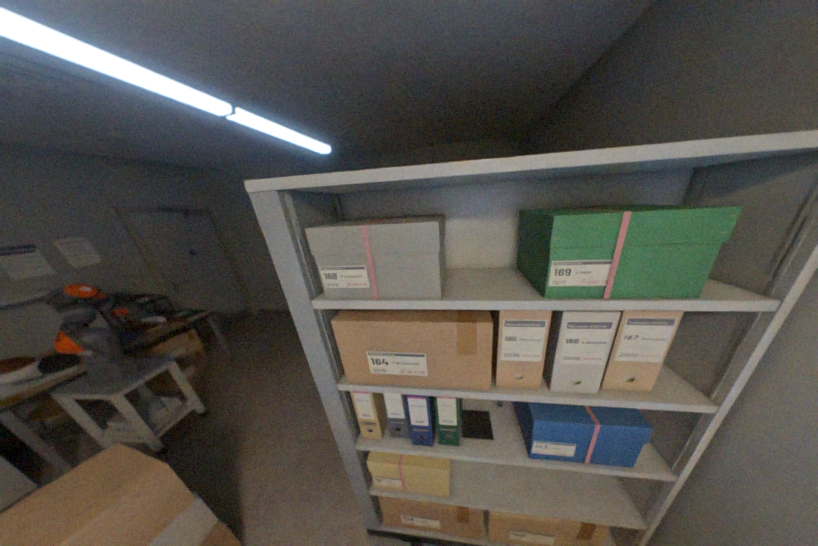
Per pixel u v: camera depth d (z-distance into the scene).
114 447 1.016
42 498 0.842
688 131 0.766
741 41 0.620
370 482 1.107
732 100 0.643
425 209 0.857
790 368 0.543
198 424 2.028
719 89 0.674
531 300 0.603
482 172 0.495
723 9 0.659
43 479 1.664
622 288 0.572
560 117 1.680
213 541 1.115
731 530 0.671
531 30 0.991
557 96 1.672
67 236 2.183
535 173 0.570
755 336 0.569
